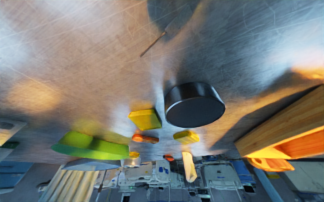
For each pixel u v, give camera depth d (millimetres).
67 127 294
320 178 3691
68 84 176
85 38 123
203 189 4490
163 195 5489
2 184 1716
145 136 349
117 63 146
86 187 1305
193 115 183
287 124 226
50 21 112
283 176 4163
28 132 309
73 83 174
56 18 110
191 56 140
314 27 122
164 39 124
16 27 118
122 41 125
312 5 109
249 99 211
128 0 99
